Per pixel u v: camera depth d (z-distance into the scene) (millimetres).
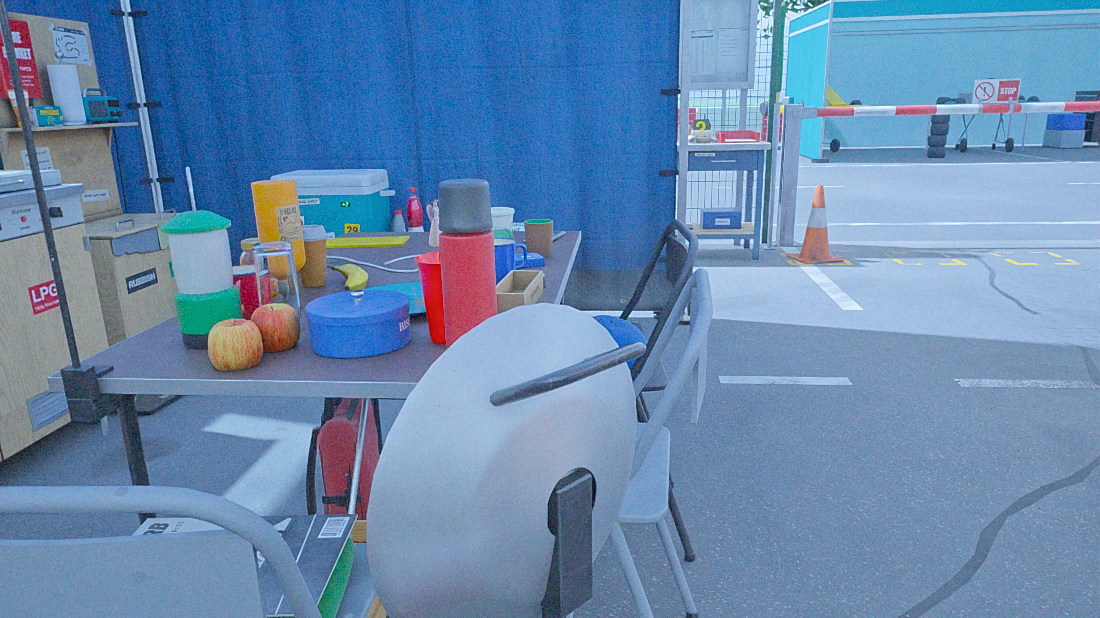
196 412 2748
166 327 1296
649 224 3721
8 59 930
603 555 1830
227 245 1175
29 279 2298
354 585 1013
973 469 2199
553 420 586
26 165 2938
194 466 2335
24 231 2278
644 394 2812
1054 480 2127
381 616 1571
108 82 3566
